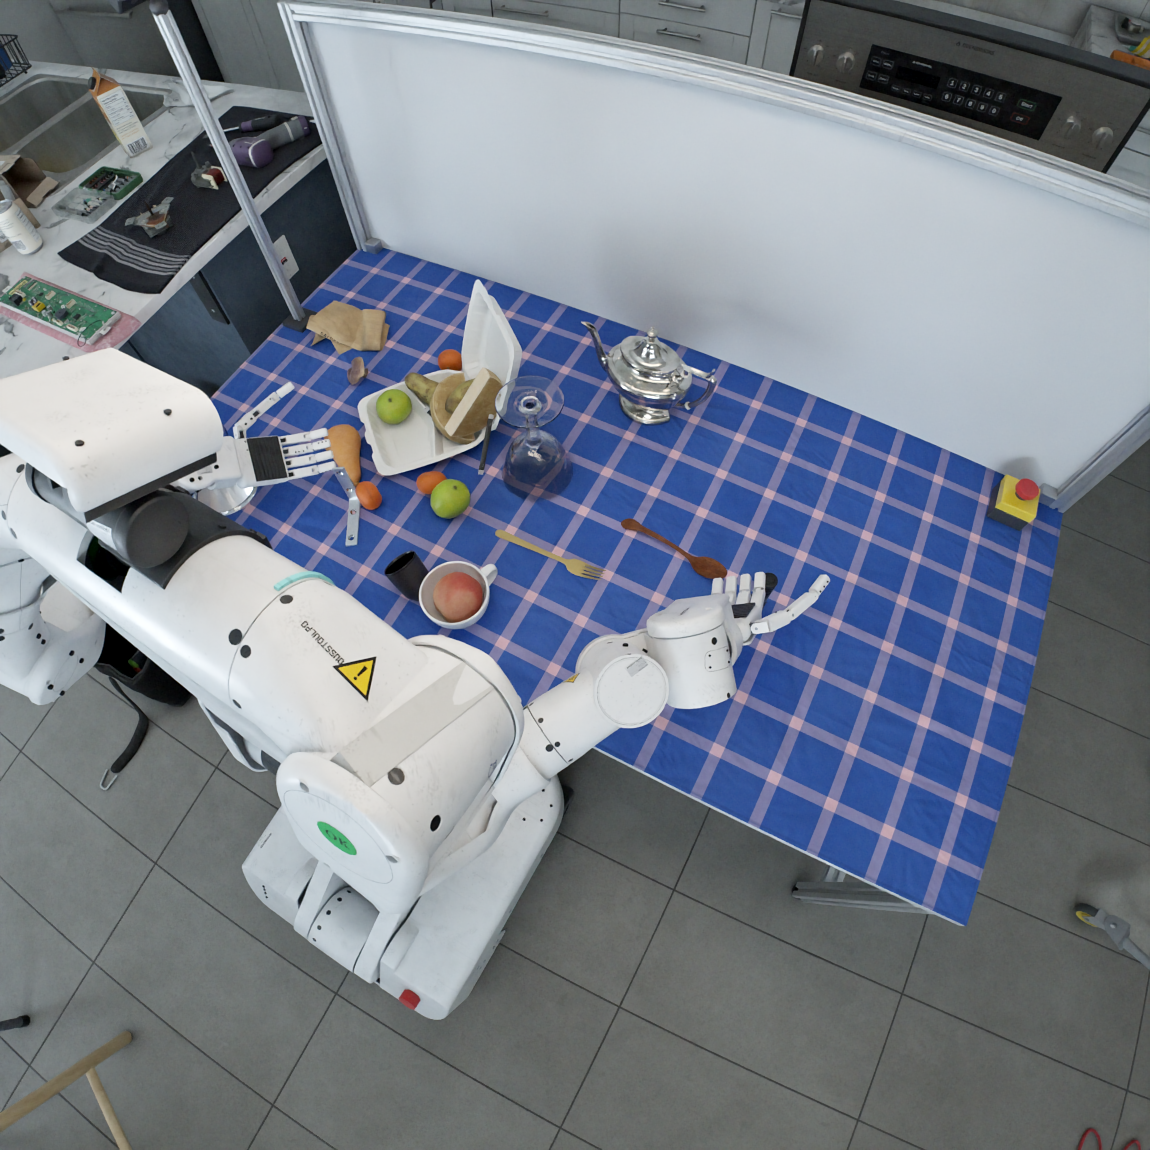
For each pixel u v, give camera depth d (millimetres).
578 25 2256
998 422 1070
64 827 1633
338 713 367
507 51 944
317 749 361
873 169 837
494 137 1100
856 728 960
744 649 1026
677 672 667
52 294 1238
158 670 1634
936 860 865
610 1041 1384
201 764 1712
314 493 1192
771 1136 1272
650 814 1621
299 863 1246
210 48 3080
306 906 1201
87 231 1380
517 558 1114
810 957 1445
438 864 440
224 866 1587
